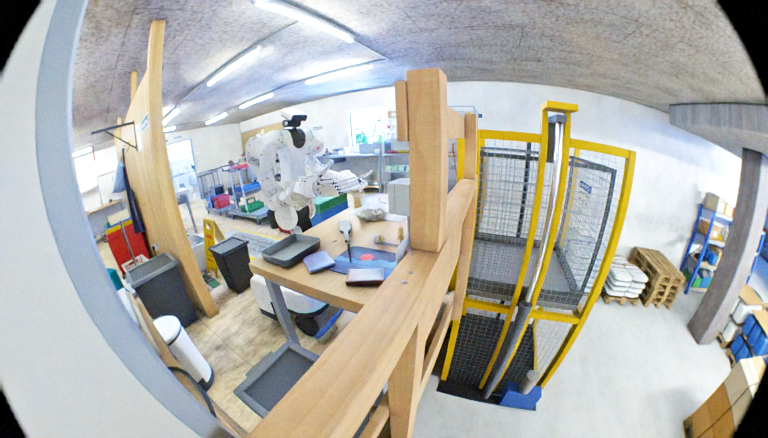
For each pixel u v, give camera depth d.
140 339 0.109
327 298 0.651
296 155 1.210
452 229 0.609
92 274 0.078
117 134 2.444
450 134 0.808
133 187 1.872
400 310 0.337
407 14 1.465
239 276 1.874
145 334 0.274
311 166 1.617
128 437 0.070
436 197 0.448
